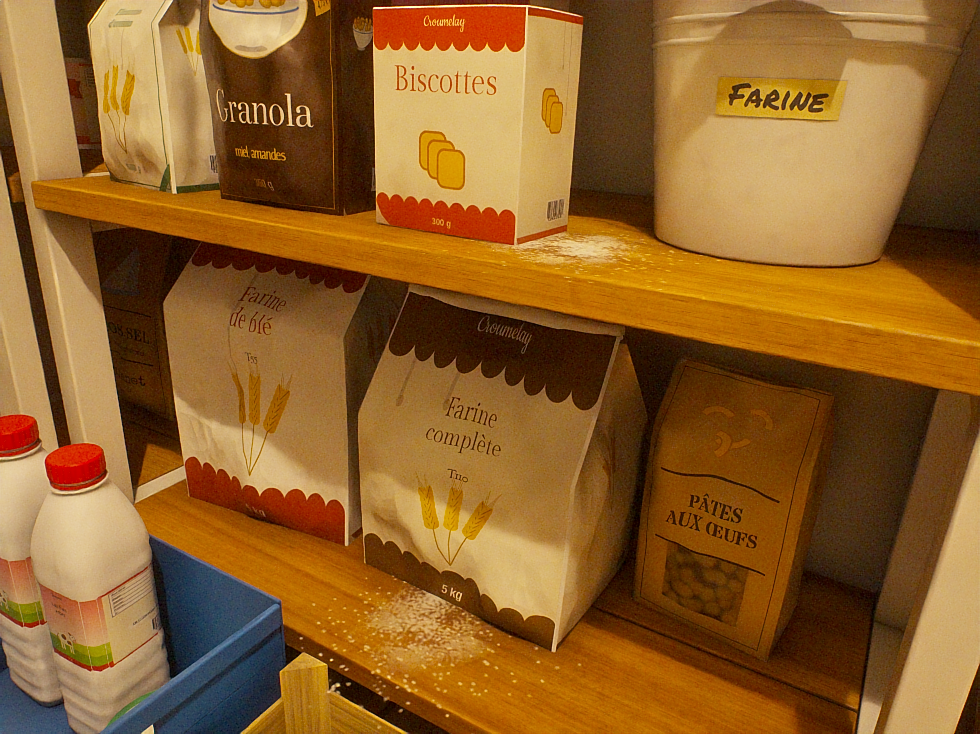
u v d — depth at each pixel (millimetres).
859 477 705
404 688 588
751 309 358
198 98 617
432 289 683
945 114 587
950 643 363
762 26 389
